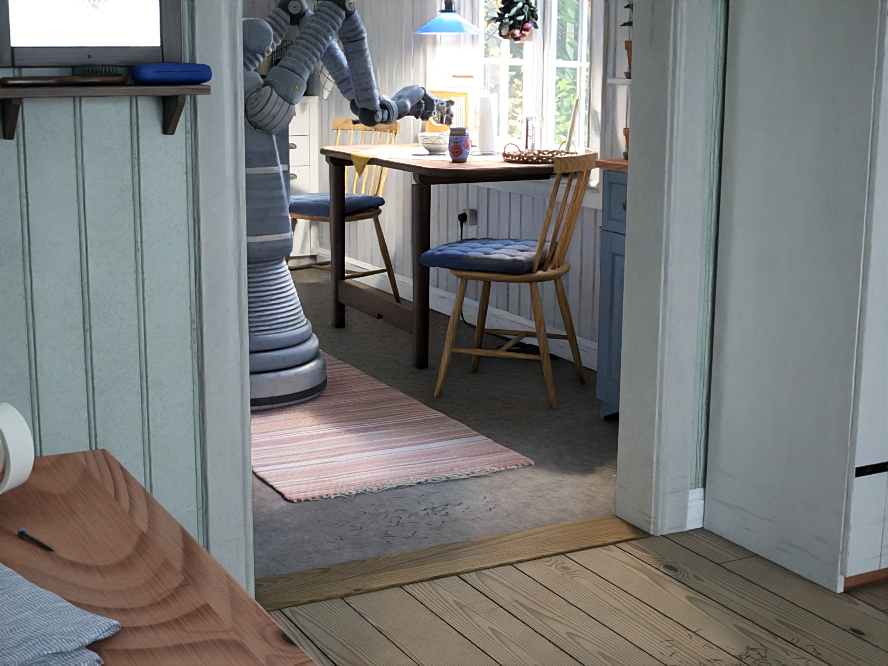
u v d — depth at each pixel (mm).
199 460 2836
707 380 3433
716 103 3288
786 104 3079
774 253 3161
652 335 3355
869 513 3047
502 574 3180
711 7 3223
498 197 5693
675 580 3151
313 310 6225
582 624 2910
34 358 2638
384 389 4819
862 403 2970
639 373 3418
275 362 4531
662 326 3329
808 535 3145
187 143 2698
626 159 4277
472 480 3854
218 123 2703
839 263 2979
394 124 6231
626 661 2737
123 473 1116
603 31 4893
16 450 986
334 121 6436
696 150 3262
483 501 3680
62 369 2664
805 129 3033
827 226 3001
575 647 2799
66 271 2631
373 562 3229
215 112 2695
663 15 3200
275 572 3178
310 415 4480
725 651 2785
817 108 2994
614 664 2723
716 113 3293
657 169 3276
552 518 3554
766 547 3279
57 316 2640
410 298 6469
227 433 2837
